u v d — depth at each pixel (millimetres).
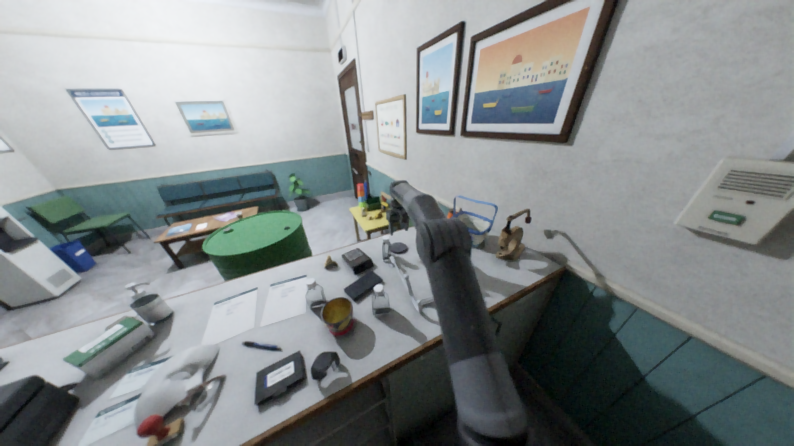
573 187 738
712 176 465
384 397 687
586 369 850
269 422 440
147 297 678
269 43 2898
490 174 1051
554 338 946
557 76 694
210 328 654
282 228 1343
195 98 2813
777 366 460
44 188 2510
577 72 646
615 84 584
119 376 541
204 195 3239
